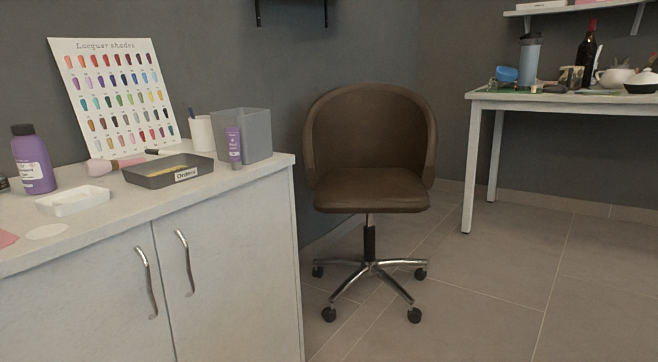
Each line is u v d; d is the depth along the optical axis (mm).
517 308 1634
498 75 1973
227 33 1403
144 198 791
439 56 2654
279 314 1145
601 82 1912
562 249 2065
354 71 2116
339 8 1920
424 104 1608
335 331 1536
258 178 984
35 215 730
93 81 1047
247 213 972
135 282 759
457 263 1967
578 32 2222
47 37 975
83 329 695
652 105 1669
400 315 1612
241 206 951
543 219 2403
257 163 999
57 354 669
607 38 2166
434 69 2695
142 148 1141
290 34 1666
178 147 1186
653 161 2213
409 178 1596
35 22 959
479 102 2009
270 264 1075
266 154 1032
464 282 1814
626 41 2131
